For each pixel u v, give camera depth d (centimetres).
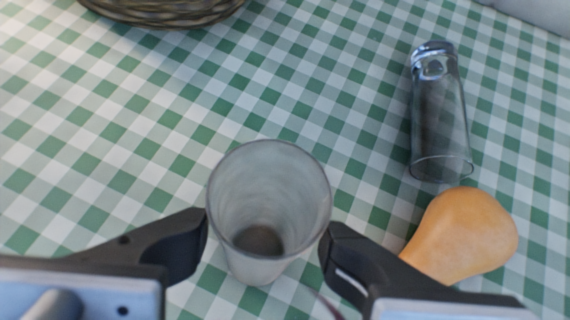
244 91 33.9
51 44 33.5
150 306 7.5
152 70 33.6
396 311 7.9
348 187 30.6
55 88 31.4
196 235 12.9
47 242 25.4
